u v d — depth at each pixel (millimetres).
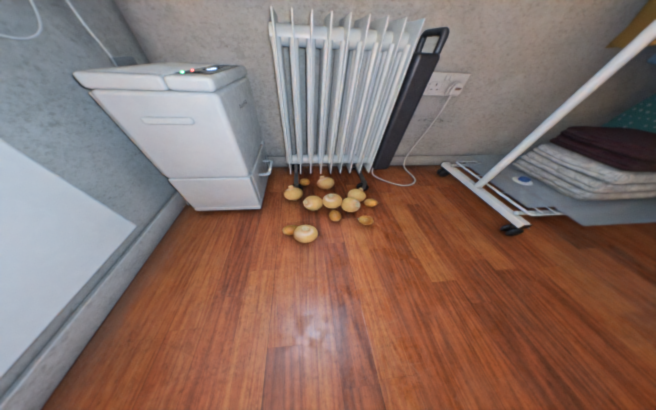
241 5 474
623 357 376
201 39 520
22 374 279
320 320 404
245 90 521
